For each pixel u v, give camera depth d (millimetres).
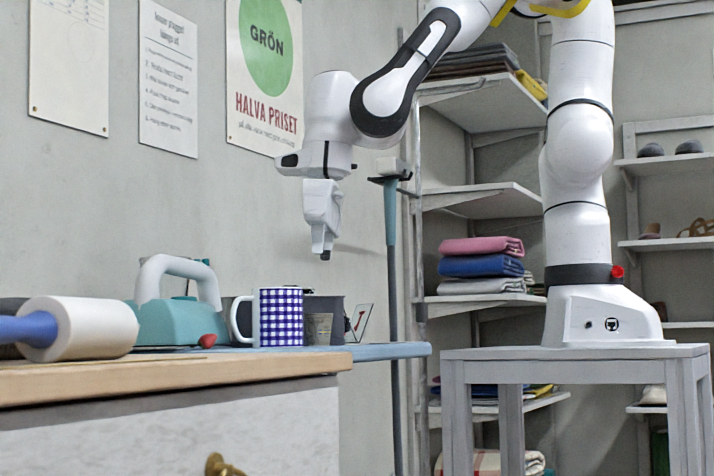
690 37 3817
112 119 1822
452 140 3855
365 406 2876
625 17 3910
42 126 1642
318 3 2727
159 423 709
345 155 1653
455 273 3215
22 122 1598
